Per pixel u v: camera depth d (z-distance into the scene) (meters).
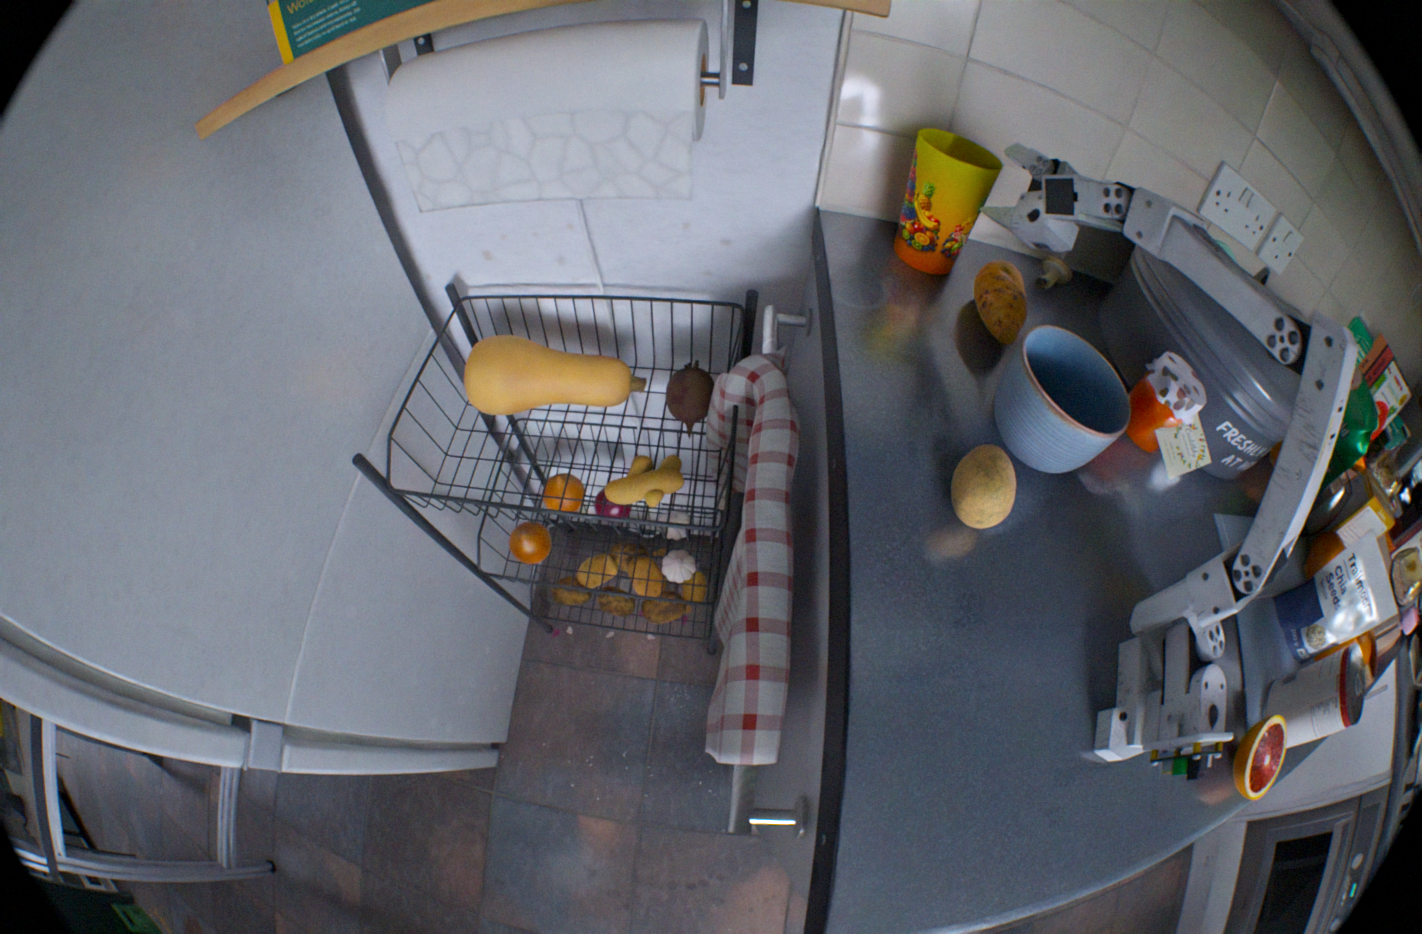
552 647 1.105
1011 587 0.265
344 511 0.470
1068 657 0.240
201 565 0.259
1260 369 0.218
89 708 0.105
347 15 0.139
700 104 0.273
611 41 0.223
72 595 0.115
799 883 0.245
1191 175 0.286
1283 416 0.212
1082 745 0.210
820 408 0.423
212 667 0.256
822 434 0.405
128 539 0.179
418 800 0.880
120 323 0.154
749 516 0.376
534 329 0.689
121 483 0.173
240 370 0.295
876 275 0.411
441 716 0.683
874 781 0.213
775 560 0.357
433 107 0.242
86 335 0.123
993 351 0.368
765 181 0.460
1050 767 0.206
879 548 0.280
